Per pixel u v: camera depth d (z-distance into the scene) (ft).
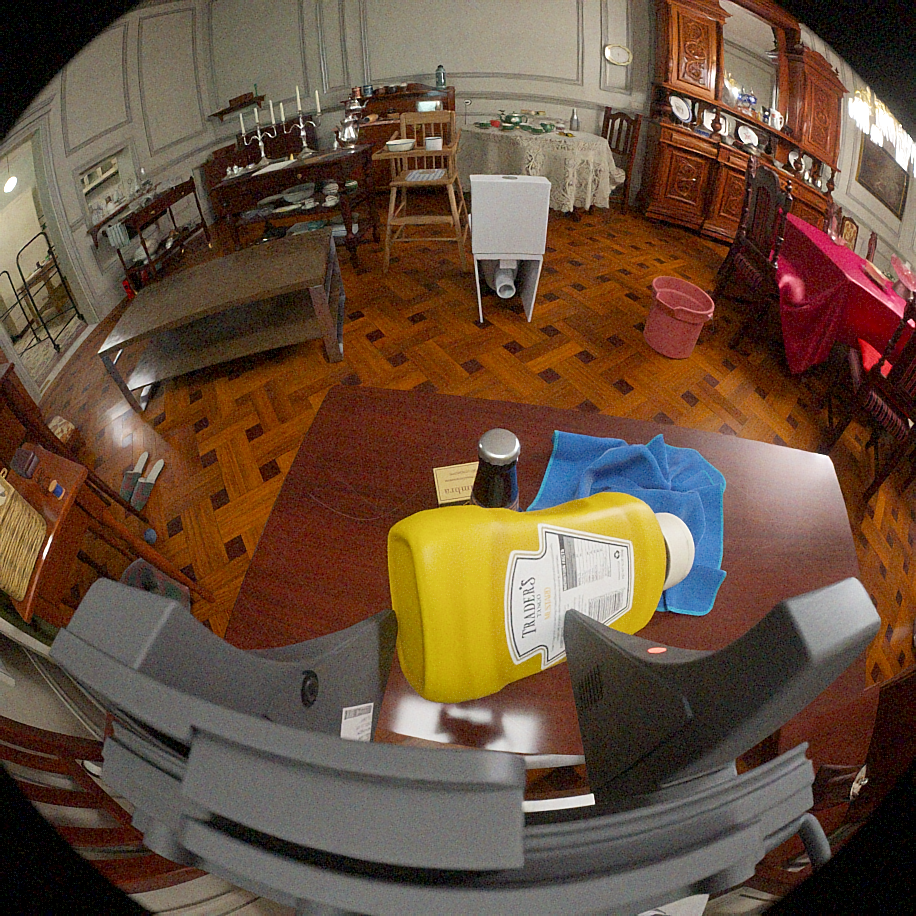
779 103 4.996
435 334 6.053
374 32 6.744
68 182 4.508
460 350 5.797
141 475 4.596
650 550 0.523
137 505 4.174
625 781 0.216
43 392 6.342
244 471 4.603
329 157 5.743
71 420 5.483
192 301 4.633
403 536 0.428
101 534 3.048
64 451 2.766
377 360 5.727
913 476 3.487
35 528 1.388
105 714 2.432
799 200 6.666
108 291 7.995
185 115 7.664
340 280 6.619
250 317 5.802
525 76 7.801
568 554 0.469
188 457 4.766
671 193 8.706
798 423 4.860
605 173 7.632
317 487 1.559
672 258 8.088
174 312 4.517
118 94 4.082
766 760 1.406
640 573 0.516
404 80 8.344
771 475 1.509
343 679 0.285
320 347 6.000
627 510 0.530
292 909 0.861
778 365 5.725
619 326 6.174
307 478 1.586
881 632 2.549
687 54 4.861
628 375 5.439
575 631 0.398
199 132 8.836
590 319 6.276
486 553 0.415
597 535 0.495
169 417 5.269
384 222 9.252
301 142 9.280
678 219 9.106
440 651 0.382
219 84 7.709
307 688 0.219
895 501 3.740
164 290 5.098
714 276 7.700
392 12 6.042
